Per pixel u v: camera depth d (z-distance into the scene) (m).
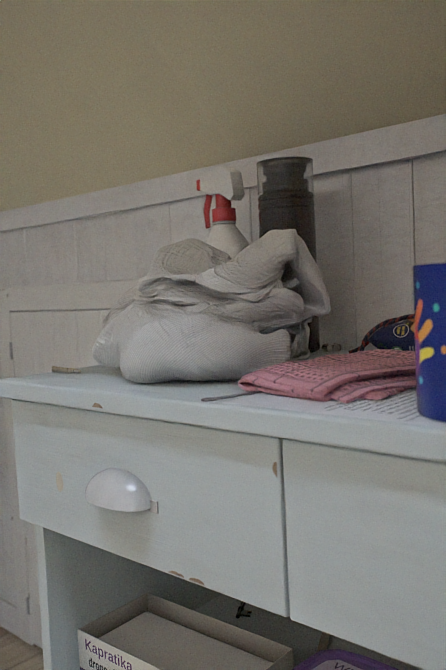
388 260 0.899
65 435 0.693
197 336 0.614
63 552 0.797
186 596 0.950
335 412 0.470
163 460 0.592
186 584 0.950
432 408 0.426
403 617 0.442
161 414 0.571
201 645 0.789
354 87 0.841
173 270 0.705
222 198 0.931
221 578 0.555
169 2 0.844
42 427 0.722
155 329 0.628
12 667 1.509
